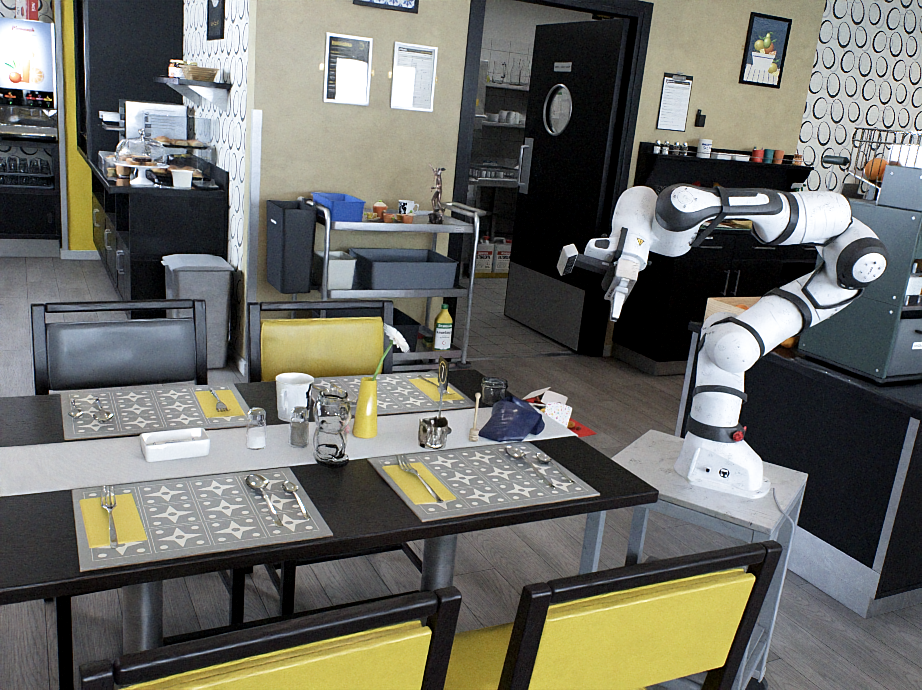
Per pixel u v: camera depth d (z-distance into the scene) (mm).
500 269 7797
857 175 2872
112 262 5444
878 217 2639
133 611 1659
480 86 7082
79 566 1239
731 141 5463
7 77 6261
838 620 2692
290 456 1680
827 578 2839
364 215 4358
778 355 2928
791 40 5450
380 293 4044
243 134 4282
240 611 2210
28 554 1256
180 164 5180
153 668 888
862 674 2427
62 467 1540
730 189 1722
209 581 2568
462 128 4583
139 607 1657
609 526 3170
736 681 1906
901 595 2773
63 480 1490
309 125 4221
